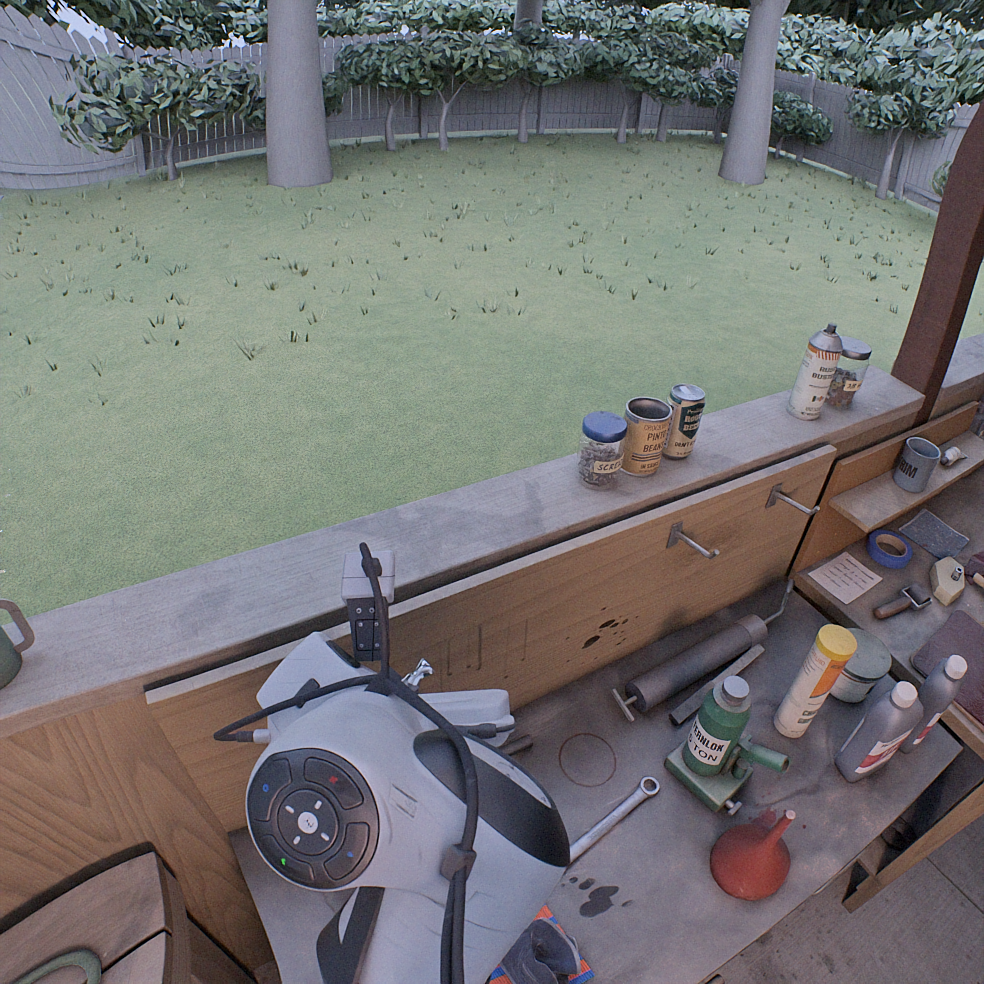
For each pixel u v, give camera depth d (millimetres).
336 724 322
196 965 964
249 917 1177
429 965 300
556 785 1005
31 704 639
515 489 1021
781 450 1162
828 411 1287
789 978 1418
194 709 723
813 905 1567
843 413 1285
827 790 1004
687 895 866
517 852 316
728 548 1184
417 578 854
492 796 329
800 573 1439
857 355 1220
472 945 306
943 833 1229
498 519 960
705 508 1060
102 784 764
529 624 983
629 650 1210
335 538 906
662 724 1103
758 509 1159
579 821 959
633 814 972
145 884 800
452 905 279
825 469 1212
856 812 965
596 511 989
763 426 1223
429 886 297
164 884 819
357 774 290
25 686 656
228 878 1049
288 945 763
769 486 1132
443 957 258
